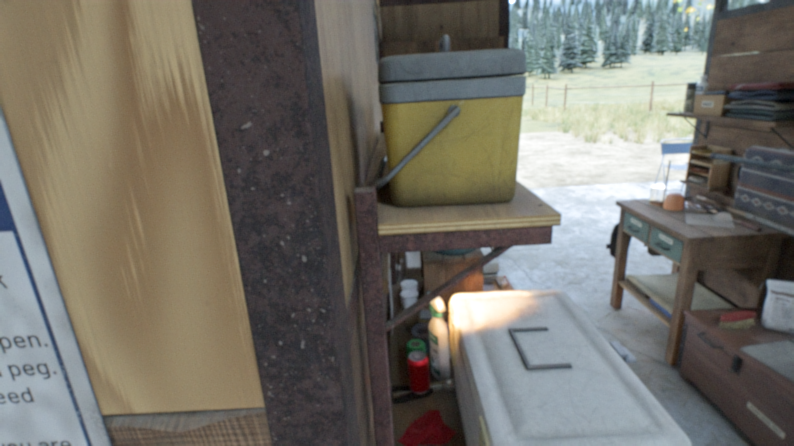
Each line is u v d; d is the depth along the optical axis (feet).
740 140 8.743
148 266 1.391
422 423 4.058
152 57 1.195
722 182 9.139
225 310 1.441
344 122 2.212
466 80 2.071
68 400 1.543
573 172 26.519
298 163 1.277
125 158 1.282
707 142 9.671
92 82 1.215
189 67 1.203
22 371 1.504
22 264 1.379
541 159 31.366
